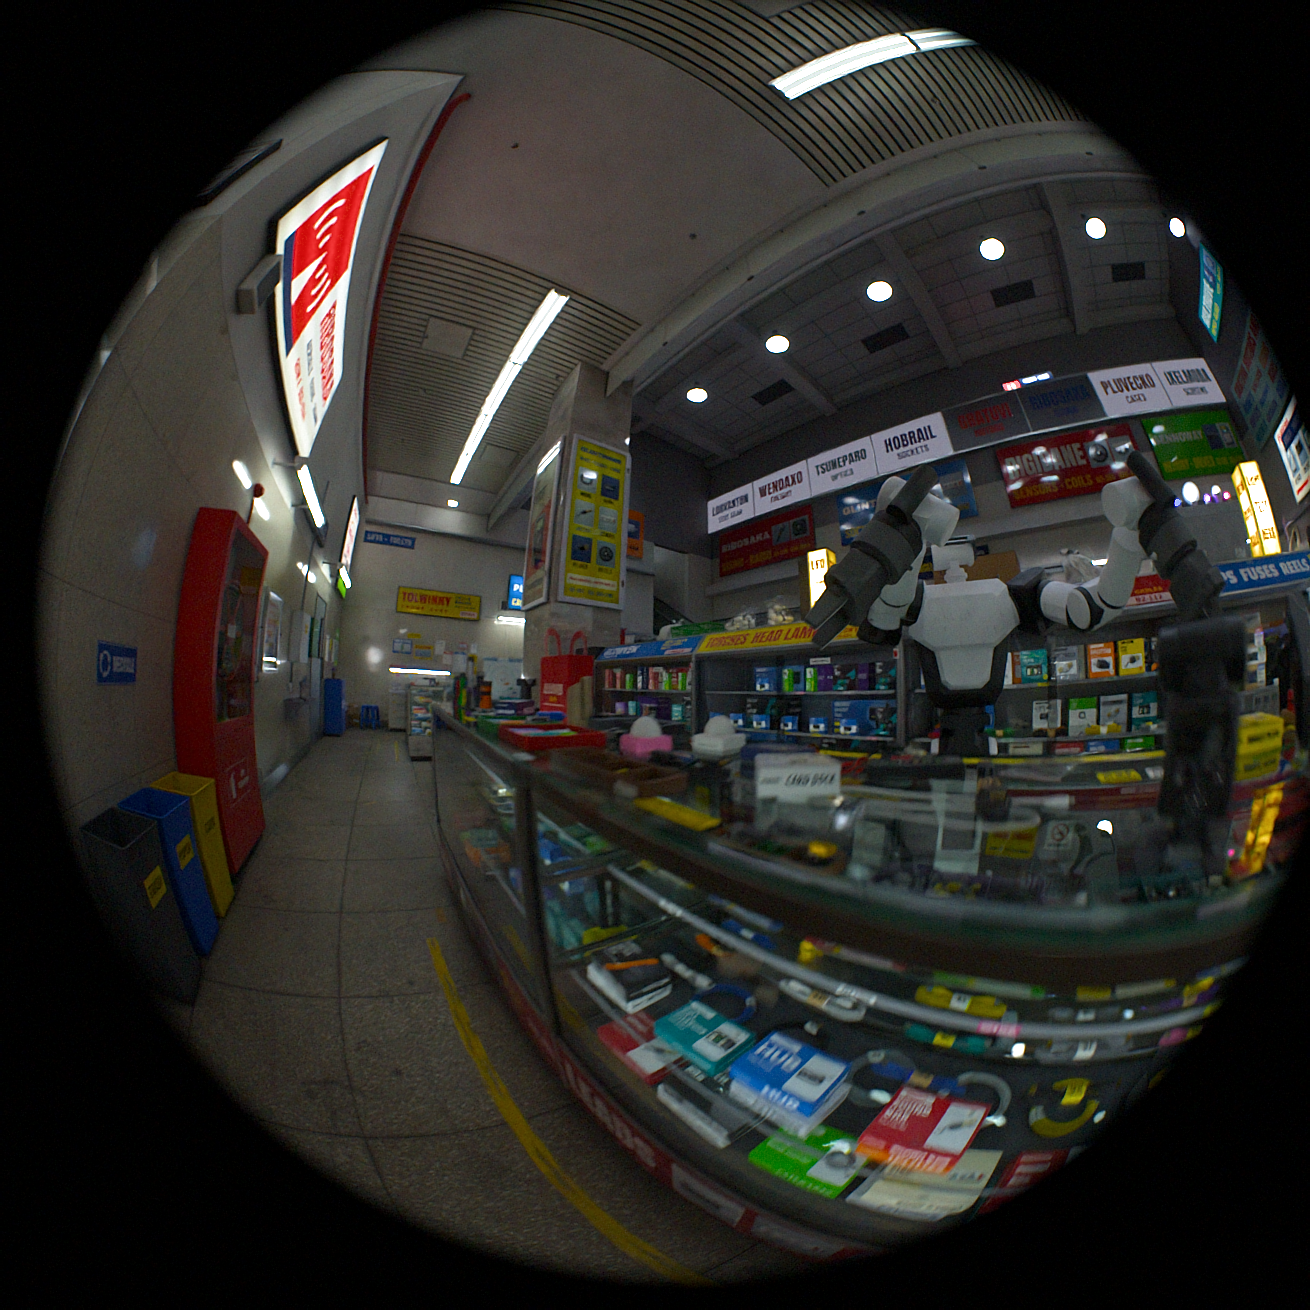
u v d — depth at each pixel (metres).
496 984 0.902
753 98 0.917
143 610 0.457
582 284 2.870
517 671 1.995
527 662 4.058
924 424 7.745
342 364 2.224
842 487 9.529
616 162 1.544
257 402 1.075
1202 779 0.070
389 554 6.810
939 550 0.865
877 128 0.954
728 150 1.444
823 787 0.366
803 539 10.501
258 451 1.314
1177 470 3.008
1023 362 5.636
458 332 3.219
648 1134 0.267
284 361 1.130
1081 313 3.635
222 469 0.938
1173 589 0.246
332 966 0.656
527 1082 0.505
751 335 7.278
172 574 0.660
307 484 1.924
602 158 1.488
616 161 1.534
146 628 0.484
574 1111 0.435
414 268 2.185
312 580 3.460
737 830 0.293
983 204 2.680
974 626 0.757
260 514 1.606
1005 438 6.222
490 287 2.720
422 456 5.655
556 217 2.031
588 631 3.908
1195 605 0.199
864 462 9.049
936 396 7.557
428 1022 0.618
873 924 0.165
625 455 4.344
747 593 11.992
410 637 7.041
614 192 1.851
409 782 3.160
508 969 0.706
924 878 0.183
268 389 1.144
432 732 1.673
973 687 0.760
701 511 13.199
